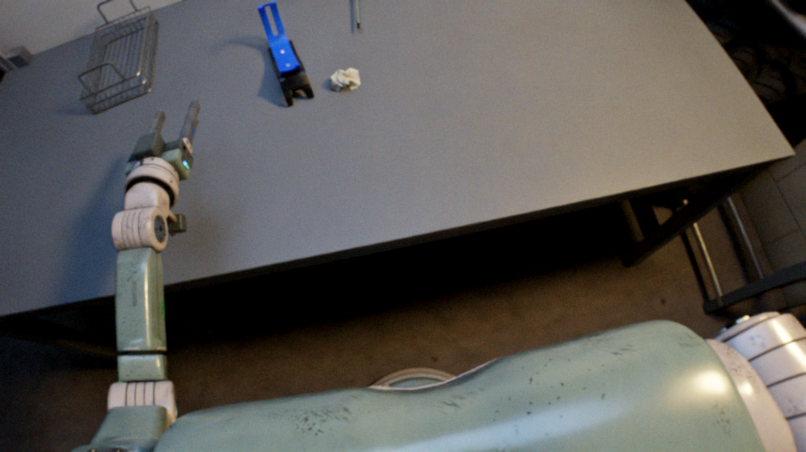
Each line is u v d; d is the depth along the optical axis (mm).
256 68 752
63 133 719
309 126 691
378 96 713
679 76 735
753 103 711
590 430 127
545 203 624
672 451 118
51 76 798
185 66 767
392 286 1367
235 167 664
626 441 122
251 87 733
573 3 818
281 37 748
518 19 791
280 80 681
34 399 1200
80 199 652
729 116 695
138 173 437
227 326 1322
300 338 1305
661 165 649
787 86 846
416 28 781
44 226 633
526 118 688
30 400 1198
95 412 1191
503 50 754
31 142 717
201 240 614
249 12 825
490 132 678
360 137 679
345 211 627
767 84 861
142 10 849
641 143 667
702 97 713
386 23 789
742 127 684
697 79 733
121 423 262
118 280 387
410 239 620
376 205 630
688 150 661
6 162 699
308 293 1363
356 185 644
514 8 806
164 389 352
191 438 140
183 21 830
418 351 1282
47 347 1281
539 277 1364
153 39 813
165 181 452
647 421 125
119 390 331
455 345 1286
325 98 714
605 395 135
